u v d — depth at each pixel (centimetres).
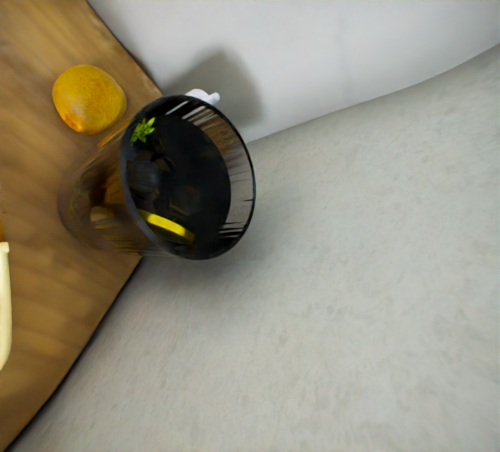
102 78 20.4
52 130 21.4
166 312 19.7
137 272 26.6
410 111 17.2
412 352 9.4
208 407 12.9
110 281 24.4
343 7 17.0
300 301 13.5
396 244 12.3
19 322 19.7
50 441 18.5
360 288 12.1
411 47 17.3
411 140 15.7
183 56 24.4
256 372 12.6
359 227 14.1
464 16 16.1
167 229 13.8
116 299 25.7
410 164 14.6
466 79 16.2
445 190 12.4
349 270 13.0
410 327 9.9
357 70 19.5
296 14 18.1
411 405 8.6
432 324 9.6
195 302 18.4
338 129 21.0
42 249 20.7
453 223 11.3
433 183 13.1
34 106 20.7
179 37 22.9
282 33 19.5
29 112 20.5
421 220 12.3
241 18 19.7
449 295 9.8
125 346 20.1
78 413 18.5
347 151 18.6
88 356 22.4
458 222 11.2
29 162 20.3
